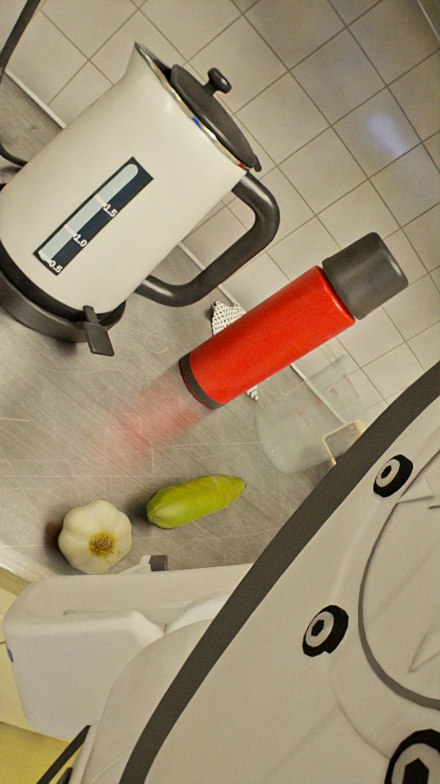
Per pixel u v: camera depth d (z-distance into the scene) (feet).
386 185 2.163
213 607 0.526
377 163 2.099
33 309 1.195
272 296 1.631
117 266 1.208
